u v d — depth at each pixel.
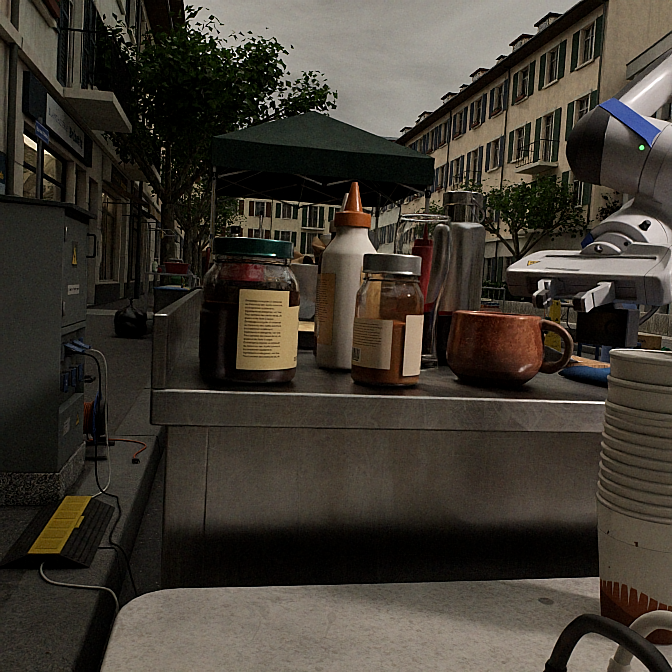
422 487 0.584
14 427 2.294
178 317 0.666
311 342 0.917
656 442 0.426
